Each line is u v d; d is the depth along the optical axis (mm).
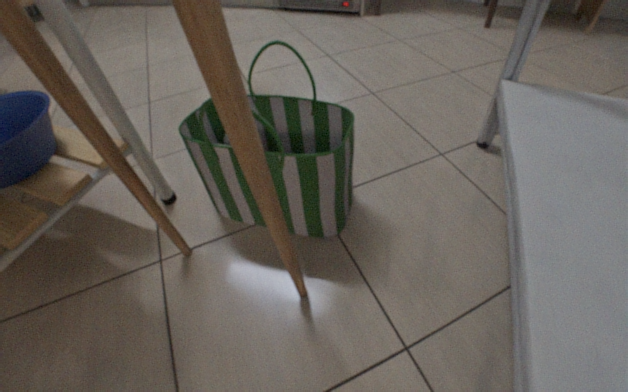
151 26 1902
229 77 251
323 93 1179
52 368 540
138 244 732
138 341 574
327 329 584
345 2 1758
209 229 756
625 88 1169
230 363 546
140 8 2246
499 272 647
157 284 658
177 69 1406
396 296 624
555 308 361
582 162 537
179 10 206
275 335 579
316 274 665
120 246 730
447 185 827
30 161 557
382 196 809
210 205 810
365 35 1585
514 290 420
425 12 1838
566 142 577
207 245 725
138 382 524
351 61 1368
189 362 548
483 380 509
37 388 516
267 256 699
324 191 603
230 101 266
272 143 801
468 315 589
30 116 642
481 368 523
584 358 320
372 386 514
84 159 605
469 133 981
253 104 714
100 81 550
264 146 816
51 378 528
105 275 676
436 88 1182
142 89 1289
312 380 524
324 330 583
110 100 579
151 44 1668
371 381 519
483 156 903
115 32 1876
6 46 1876
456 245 699
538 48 1445
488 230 723
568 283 382
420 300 615
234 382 524
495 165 875
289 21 1791
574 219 451
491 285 628
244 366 542
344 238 725
